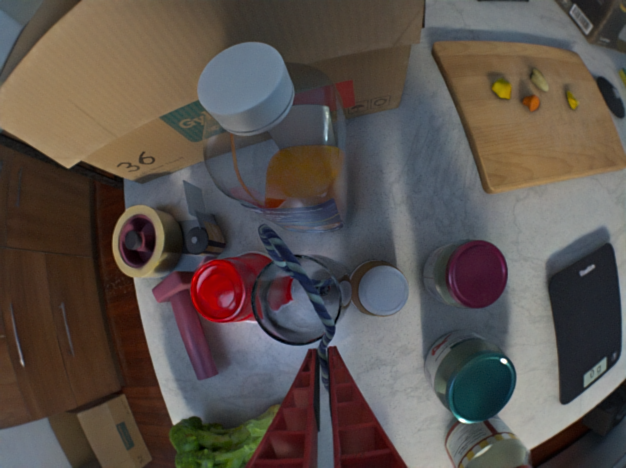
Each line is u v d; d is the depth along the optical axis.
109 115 0.236
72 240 1.268
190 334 0.355
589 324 0.289
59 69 0.156
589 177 0.327
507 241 0.346
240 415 0.378
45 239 1.073
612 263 0.289
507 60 0.349
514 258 0.342
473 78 0.356
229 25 0.185
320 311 0.118
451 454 0.273
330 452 0.351
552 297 0.309
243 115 0.135
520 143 0.335
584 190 0.327
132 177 0.409
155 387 1.367
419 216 0.371
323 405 0.362
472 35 0.384
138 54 0.183
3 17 0.678
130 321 1.432
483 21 0.384
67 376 0.971
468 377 0.240
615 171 0.314
